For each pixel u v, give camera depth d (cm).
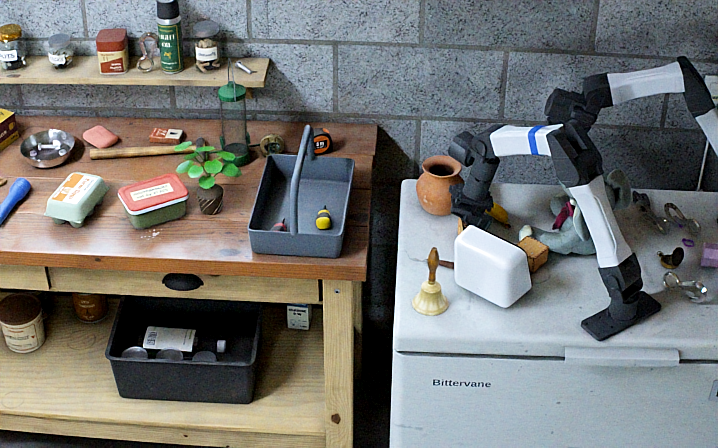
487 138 260.7
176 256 270.5
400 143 321.3
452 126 316.9
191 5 298.8
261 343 337.2
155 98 316.8
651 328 255.1
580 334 253.7
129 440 320.1
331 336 287.6
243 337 340.5
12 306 331.9
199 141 306.2
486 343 254.5
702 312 259.3
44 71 302.4
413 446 276.7
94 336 340.8
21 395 320.0
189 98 316.2
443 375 261.7
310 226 279.2
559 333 254.1
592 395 263.2
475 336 254.0
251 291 281.8
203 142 306.9
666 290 265.7
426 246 278.9
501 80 307.3
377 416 349.6
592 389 262.0
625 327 254.7
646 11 291.6
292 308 339.8
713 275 270.1
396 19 298.2
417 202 293.2
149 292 284.0
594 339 252.9
